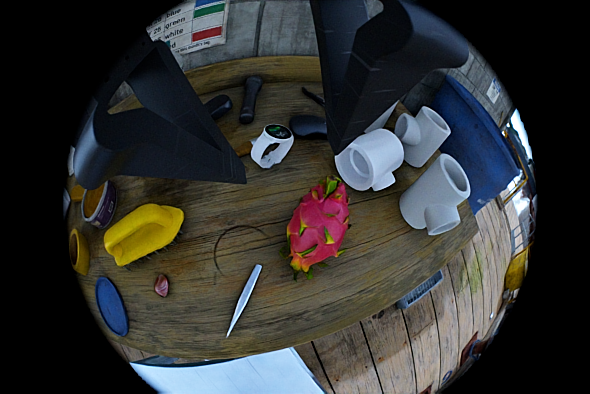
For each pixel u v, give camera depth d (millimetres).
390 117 494
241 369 246
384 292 271
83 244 162
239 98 425
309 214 228
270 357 271
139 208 185
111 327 127
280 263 271
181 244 255
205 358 181
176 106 51
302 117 371
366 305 258
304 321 237
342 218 228
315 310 247
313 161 362
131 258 193
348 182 345
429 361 824
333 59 51
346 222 234
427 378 714
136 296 194
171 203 280
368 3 255
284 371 258
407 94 703
